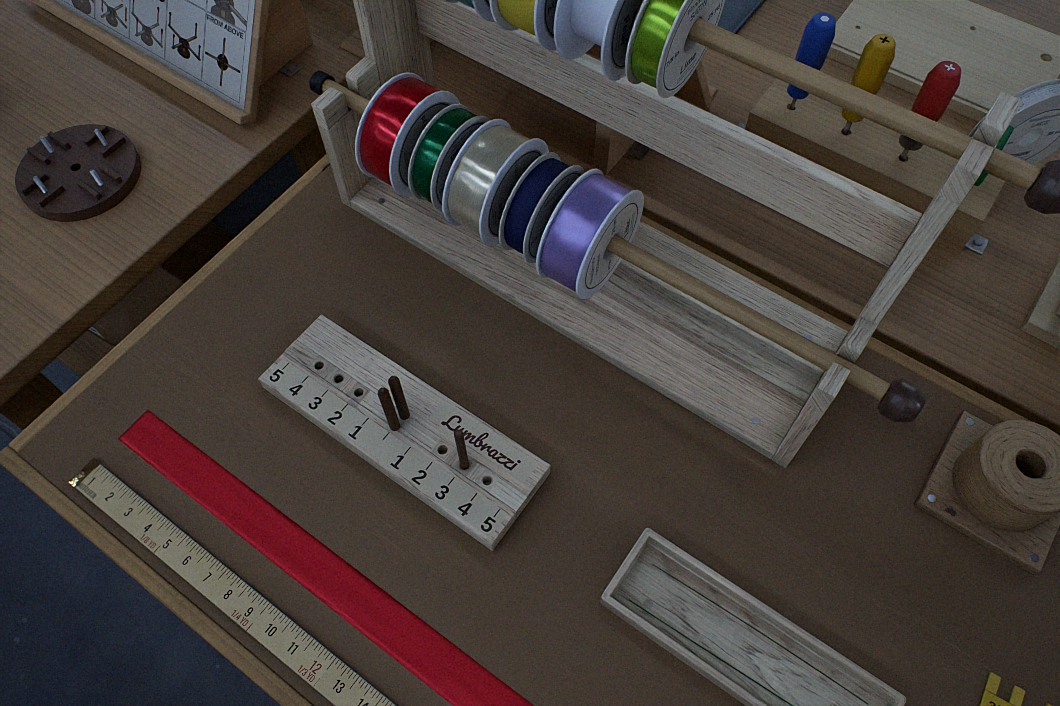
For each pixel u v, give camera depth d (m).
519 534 0.748
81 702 1.519
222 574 0.728
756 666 0.687
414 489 0.746
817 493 0.764
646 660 0.694
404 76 0.799
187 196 0.998
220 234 1.686
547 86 0.812
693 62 0.661
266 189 2.117
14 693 1.527
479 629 0.707
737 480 0.771
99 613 1.597
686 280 0.718
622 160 1.020
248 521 0.756
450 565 0.735
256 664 0.695
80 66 1.111
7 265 0.950
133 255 0.955
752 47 0.602
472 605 0.717
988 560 0.732
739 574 0.728
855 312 0.908
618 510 0.758
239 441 0.795
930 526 0.748
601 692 0.682
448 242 0.892
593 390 0.819
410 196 0.924
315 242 0.912
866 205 0.683
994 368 0.872
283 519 0.756
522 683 0.686
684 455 0.784
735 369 0.812
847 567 0.730
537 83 0.818
